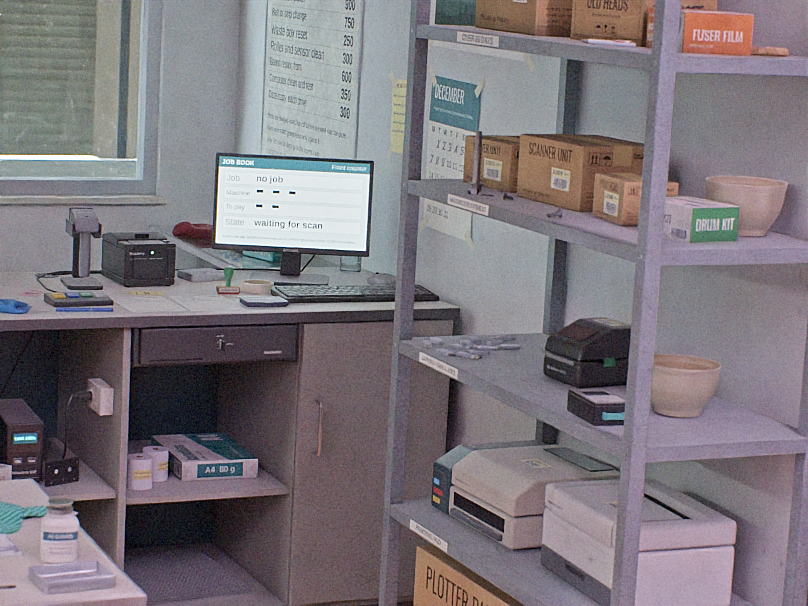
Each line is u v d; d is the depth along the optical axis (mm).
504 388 4283
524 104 5107
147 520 5782
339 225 5598
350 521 5354
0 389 5532
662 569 4082
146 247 5387
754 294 4206
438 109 5552
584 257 4848
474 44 4365
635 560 3853
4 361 5523
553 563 4311
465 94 5403
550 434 4975
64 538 3303
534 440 4901
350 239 5601
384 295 5393
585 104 4827
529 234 5098
